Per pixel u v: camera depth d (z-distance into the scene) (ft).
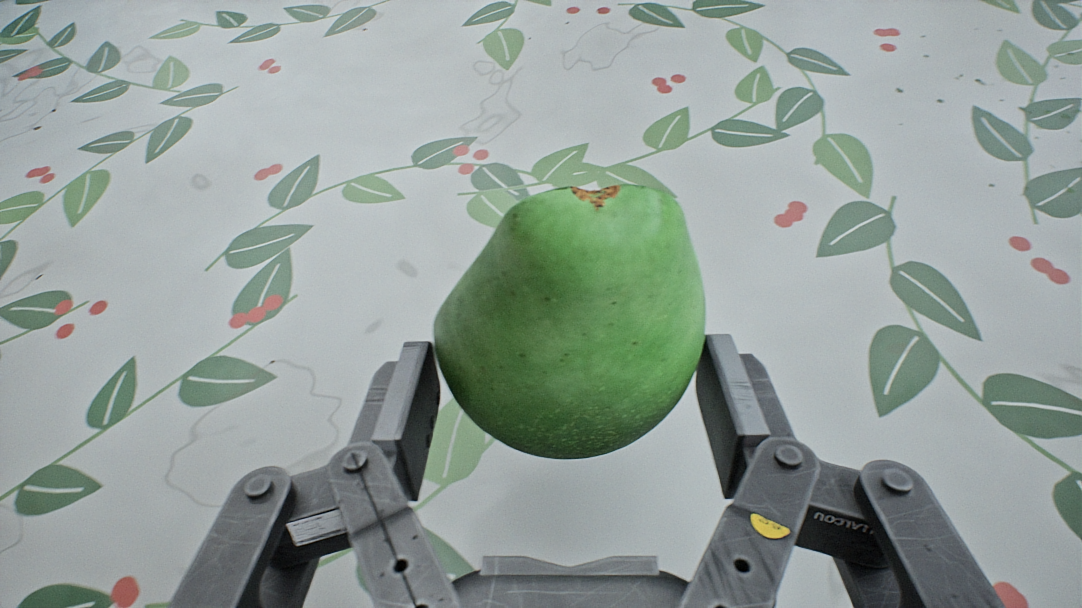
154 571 0.699
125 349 0.891
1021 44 1.108
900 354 0.770
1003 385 0.733
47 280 0.989
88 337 0.911
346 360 0.844
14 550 0.728
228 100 1.237
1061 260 0.829
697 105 1.089
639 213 0.329
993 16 1.166
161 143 1.175
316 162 1.096
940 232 0.876
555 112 1.114
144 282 0.965
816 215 0.916
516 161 1.047
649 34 1.232
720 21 1.236
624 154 1.032
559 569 0.332
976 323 0.785
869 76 1.093
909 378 0.750
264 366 0.851
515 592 0.319
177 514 0.737
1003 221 0.877
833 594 0.621
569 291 0.340
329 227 0.997
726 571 0.301
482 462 0.740
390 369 0.498
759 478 0.366
